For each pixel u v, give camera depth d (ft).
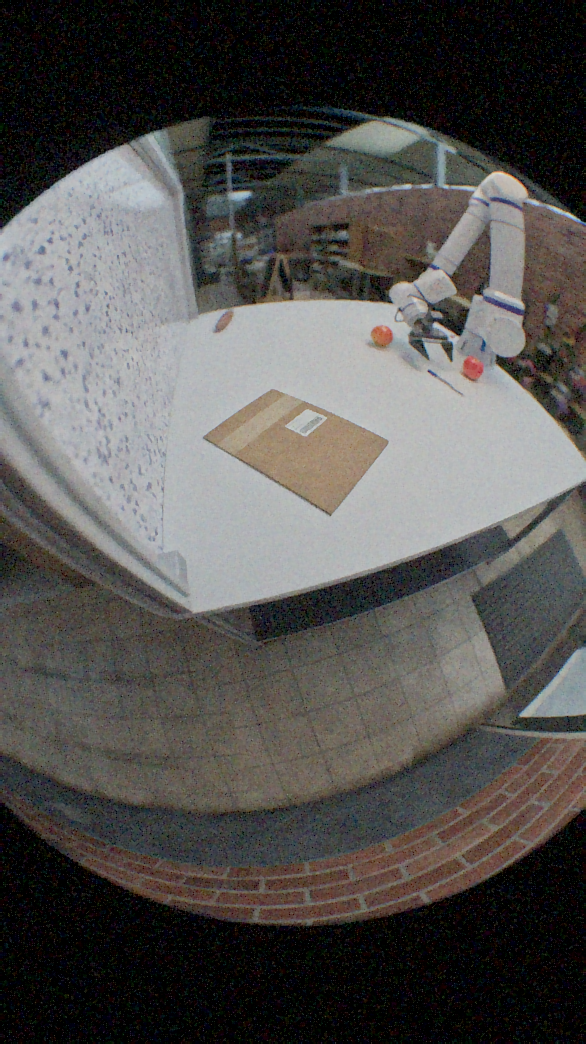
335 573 1.162
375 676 3.035
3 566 3.614
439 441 1.628
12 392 0.214
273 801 2.013
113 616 3.387
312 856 0.810
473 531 1.260
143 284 1.103
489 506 1.346
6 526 1.893
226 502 1.363
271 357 2.246
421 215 4.792
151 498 1.204
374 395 1.889
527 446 1.687
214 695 2.897
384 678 3.010
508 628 3.165
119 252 0.638
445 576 2.990
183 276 2.632
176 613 1.050
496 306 1.517
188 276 2.663
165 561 1.063
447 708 2.655
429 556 3.143
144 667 3.018
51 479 0.375
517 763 1.014
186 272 2.604
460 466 1.510
